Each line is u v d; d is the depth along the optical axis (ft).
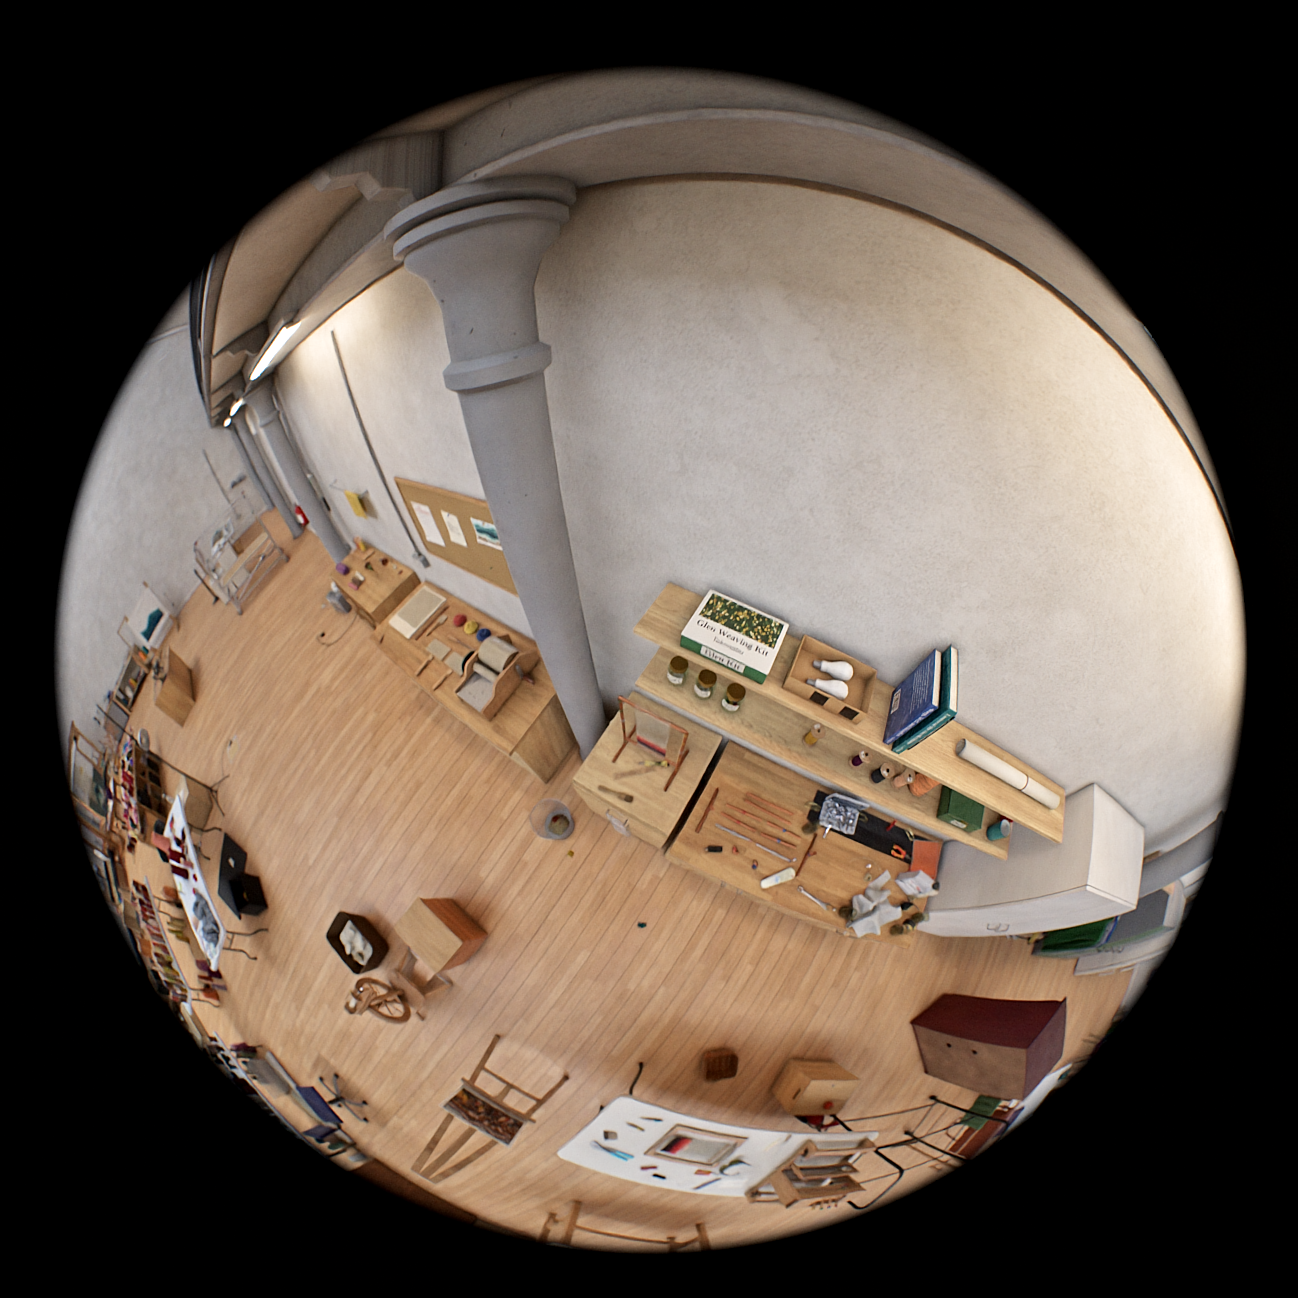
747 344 1.838
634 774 6.009
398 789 8.092
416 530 6.616
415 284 2.035
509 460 2.484
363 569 8.921
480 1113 2.185
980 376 1.114
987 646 2.406
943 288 0.816
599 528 4.067
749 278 1.422
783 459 2.419
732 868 5.161
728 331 1.815
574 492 3.804
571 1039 5.021
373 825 7.455
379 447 4.981
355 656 10.367
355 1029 3.855
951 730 3.141
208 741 7.730
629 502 3.549
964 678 2.790
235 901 4.256
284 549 14.492
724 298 1.616
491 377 1.841
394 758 8.557
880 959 5.801
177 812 3.899
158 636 10.258
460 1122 2.727
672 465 2.967
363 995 3.437
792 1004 5.454
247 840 6.183
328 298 1.472
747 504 2.902
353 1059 3.088
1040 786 2.474
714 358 2.031
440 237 0.822
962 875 4.091
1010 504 1.552
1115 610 1.218
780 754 4.209
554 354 2.496
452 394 3.335
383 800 7.873
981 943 5.312
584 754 8.330
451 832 7.638
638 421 2.759
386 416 4.180
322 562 13.364
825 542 2.763
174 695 7.093
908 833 5.256
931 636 2.749
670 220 1.196
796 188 0.686
